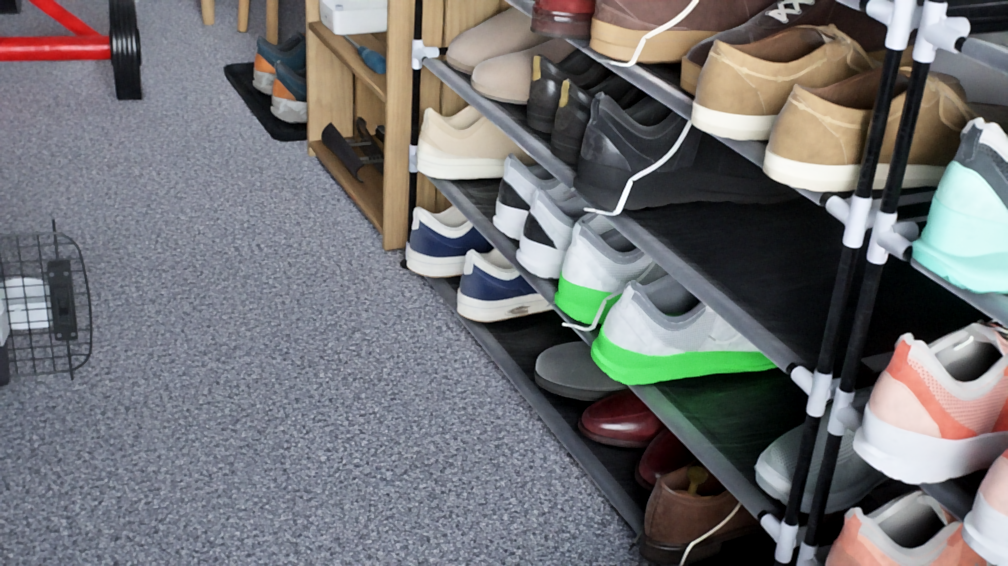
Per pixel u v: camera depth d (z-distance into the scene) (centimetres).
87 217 206.8
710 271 127.1
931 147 104.8
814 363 112.0
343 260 199.4
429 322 183.9
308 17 222.8
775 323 118.6
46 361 167.9
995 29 92.0
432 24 188.0
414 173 191.1
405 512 144.9
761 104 110.6
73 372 166.0
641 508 144.6
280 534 140.1
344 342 177.3
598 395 162.4
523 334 179.4
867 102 108.1
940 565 101.0
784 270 129.4
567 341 178.5
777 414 135.4
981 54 85.0
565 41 168.4
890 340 118.0
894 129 102.4
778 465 119.0
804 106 100.2
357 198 212.6
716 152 139.3
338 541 139.7
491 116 160.6
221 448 153.4
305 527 141.4
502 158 184.1
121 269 191.9
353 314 184.5
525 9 146.9
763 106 110.7
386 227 201.1
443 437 158.6
